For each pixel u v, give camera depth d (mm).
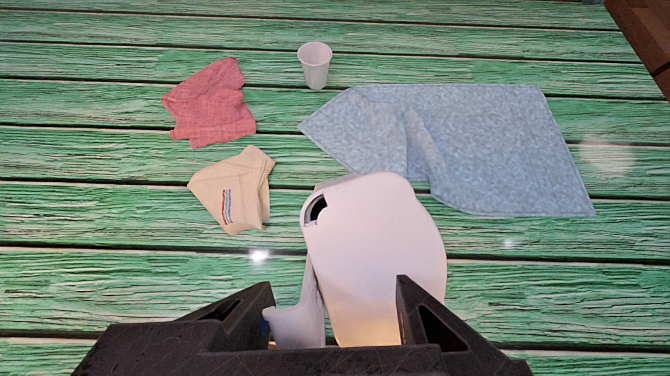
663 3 2100
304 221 136
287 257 453
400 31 715
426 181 521
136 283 430
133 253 450
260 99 602
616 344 407
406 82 635
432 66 660
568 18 756
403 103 601
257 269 443
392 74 645
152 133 556
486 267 453
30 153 529
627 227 489
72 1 741
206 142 538
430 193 510
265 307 113
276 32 703
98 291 424
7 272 433
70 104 585
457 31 720
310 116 579
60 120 565
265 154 528
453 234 477
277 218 482
